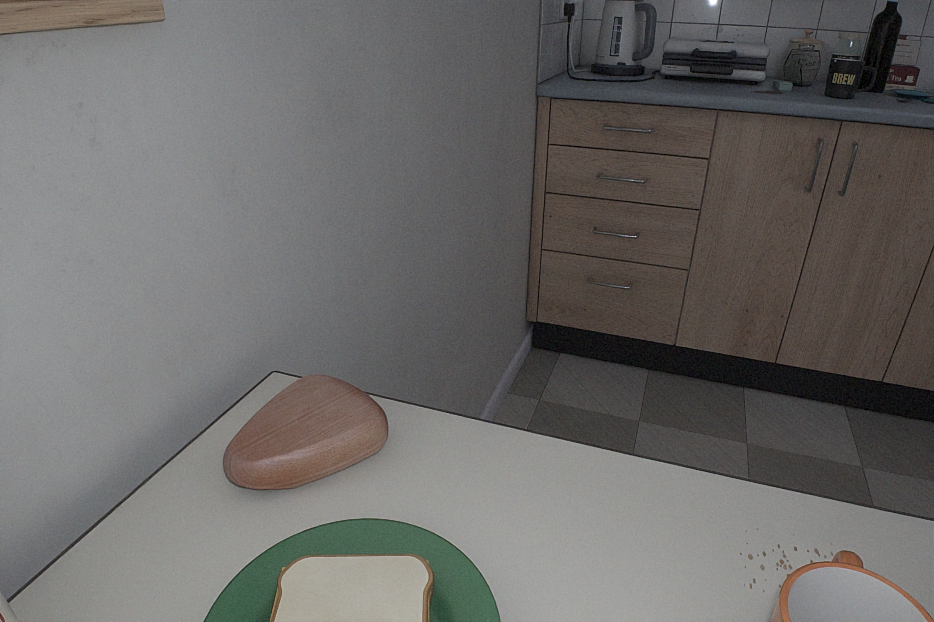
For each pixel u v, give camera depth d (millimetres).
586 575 434
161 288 537
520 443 565
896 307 1590
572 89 1619
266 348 702
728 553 450
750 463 1604
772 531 469
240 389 669
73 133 430
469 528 474
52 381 448
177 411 581
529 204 1809
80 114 432
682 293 1790
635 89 1578
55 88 410
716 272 1725
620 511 490
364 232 879
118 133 466
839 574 328
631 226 1753
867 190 1490
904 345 1626
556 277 1912
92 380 483
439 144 1085
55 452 459
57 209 429
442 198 1143
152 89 489
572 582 429
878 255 1549
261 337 690
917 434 1703
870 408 1801
